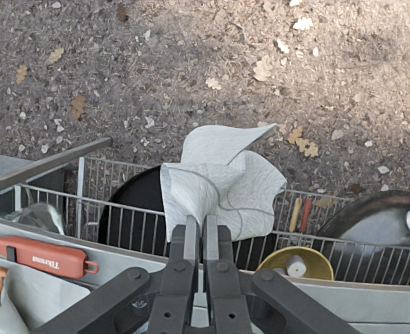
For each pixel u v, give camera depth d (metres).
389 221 0.804
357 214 0.849
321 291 0.354
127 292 0.132
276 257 0.593
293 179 1.137
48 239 0.372
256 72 1.081
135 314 0.143
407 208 0.810
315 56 1.054
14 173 0.599
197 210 0.172
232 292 0.133
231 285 0.136
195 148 0.372
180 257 0.159
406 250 0.775
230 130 0.393
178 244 0.167
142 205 0.947
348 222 0.851
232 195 0.248
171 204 0.207
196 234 0.168
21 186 0.620
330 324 0.116
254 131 0.370
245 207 0.242
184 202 0.171
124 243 0.974
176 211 0.194
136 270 0.141
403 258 0.776
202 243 0.180
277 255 0.588
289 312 0.123
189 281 0.138
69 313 0.120
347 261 0.820
